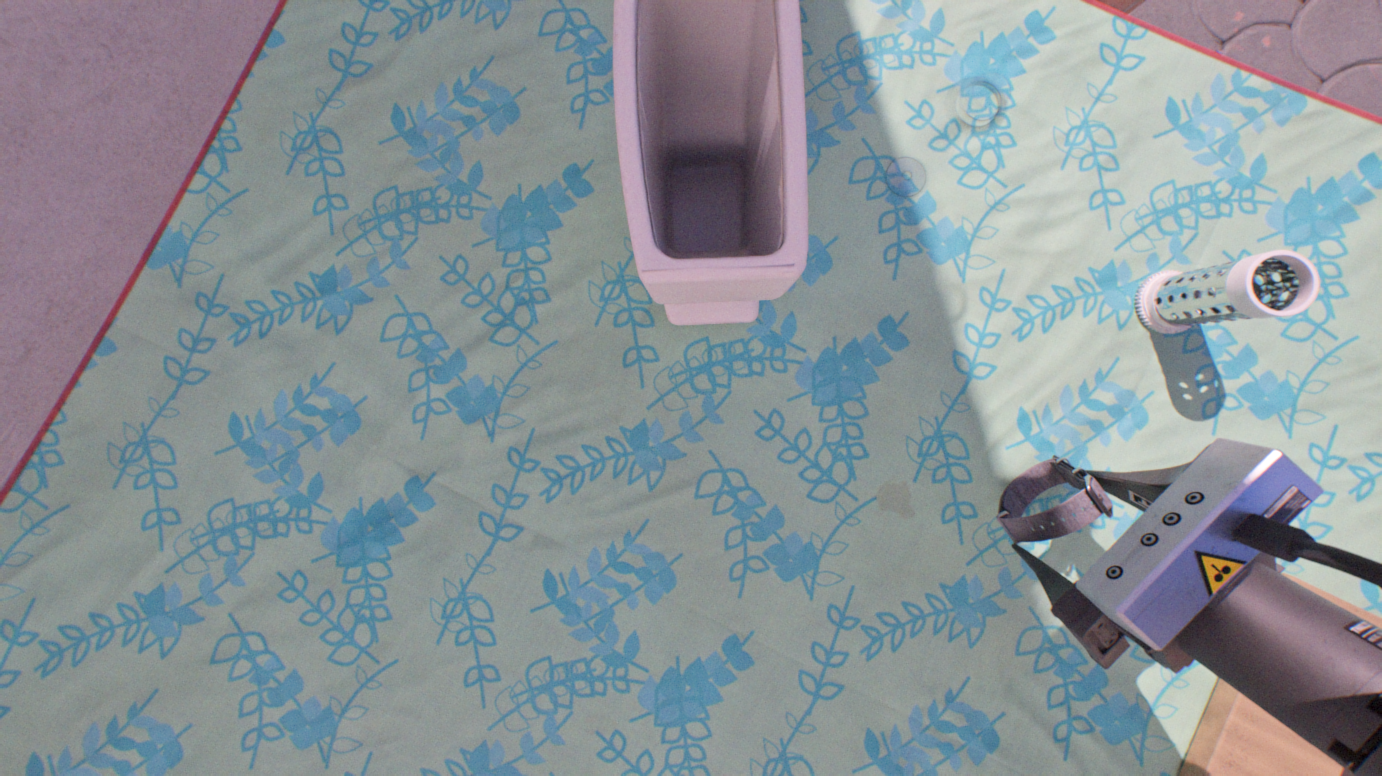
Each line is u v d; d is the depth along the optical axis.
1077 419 0.425
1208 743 0.405
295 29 0.436
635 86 0.222
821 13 0.436
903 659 0.419
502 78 0.435
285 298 0.429
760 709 0.418
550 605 0.420
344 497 0.424
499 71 0.435
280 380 0.427
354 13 0.437
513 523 0.423
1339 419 0.424
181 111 0.548
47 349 0.538
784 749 0.417
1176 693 0.418
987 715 0.417
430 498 0.423
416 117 0.434
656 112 0.314
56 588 0.422
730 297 0.262
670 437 0.425
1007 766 0.416
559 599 0.421
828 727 0.417
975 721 0.417
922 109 0.433
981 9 0.436
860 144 0.432
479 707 0.418
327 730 0.418
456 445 0.425
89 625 0.421
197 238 0.431
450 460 0.424
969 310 0.428
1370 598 0.420
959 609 0.420
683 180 0.420
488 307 0.428
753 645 0.419
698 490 0.423
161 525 0.423
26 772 0.417
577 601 0.421
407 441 0.425
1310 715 0.236
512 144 0.433
